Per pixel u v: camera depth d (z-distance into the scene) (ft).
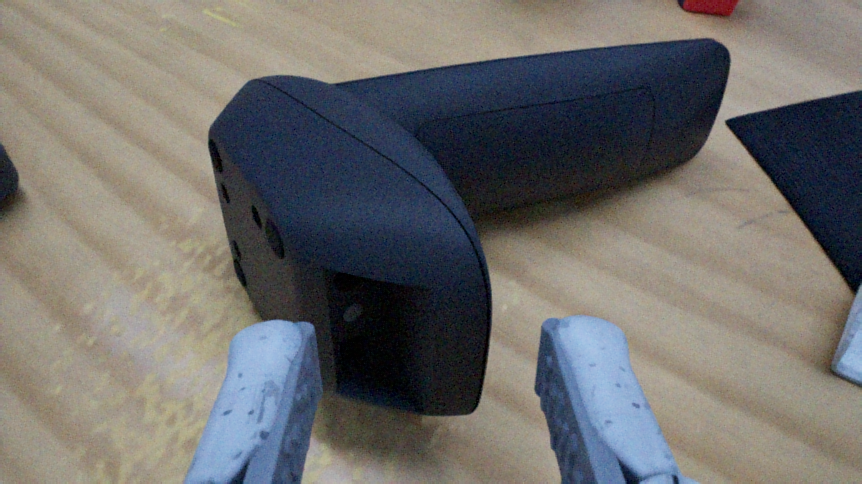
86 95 0.731
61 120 0.705
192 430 0.525
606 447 0.263
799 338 0.639
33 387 0.530
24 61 0.756
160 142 0.700
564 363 0.310
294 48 0.809
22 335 0.556
